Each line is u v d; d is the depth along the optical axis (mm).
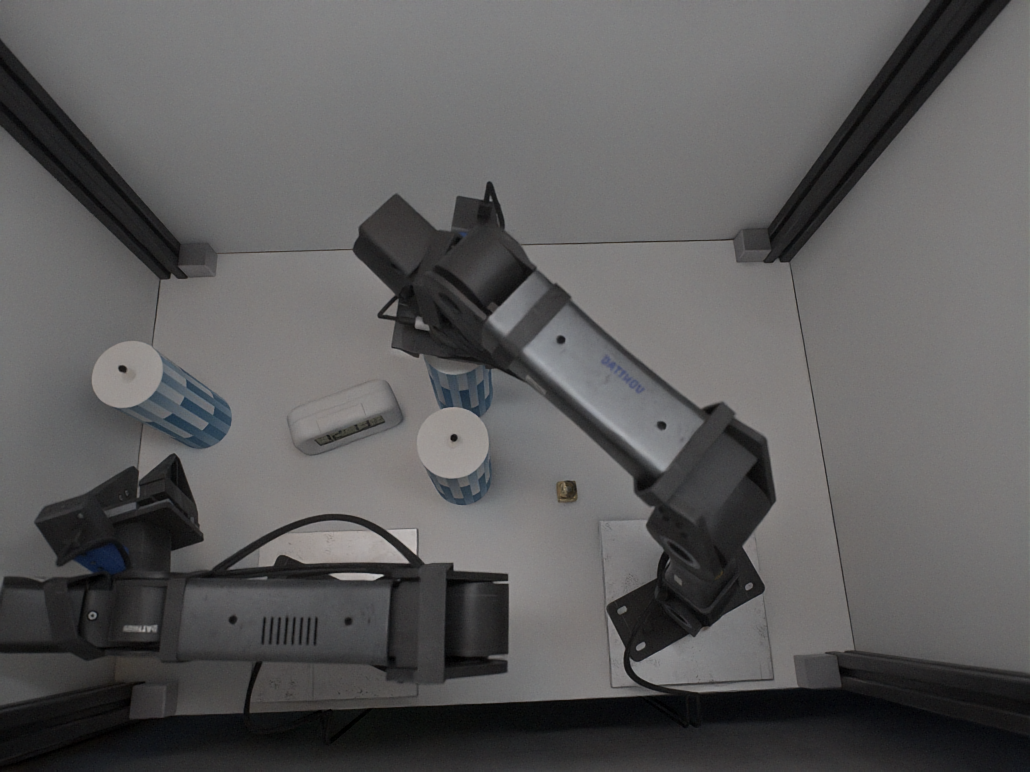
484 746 1058
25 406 699
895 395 766
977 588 641
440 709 1436
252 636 519
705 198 925
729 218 977
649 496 459
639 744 1043
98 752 1055
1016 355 584
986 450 624
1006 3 574
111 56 645
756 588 868
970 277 638
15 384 685
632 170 858
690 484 474
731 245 1034
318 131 763
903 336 748
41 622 544
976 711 587
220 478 917
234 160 806
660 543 554
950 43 629
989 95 604
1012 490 593
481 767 923
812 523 915
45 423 730
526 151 813
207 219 925
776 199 934
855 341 848
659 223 983
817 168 846
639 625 760
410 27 630
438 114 745
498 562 892
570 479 926
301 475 920
